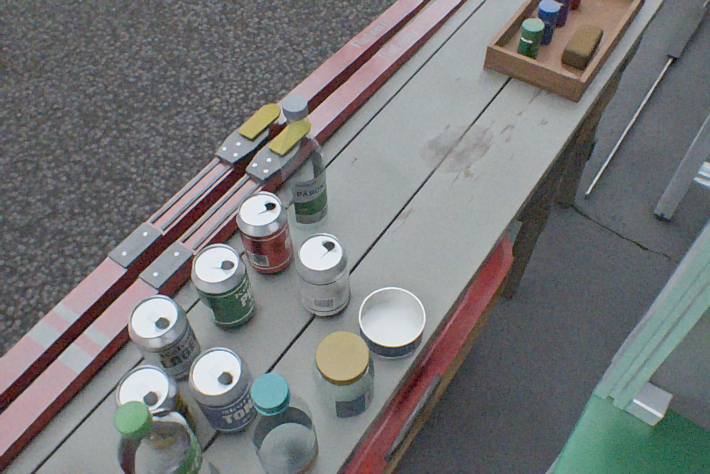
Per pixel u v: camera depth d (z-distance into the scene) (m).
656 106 2.139
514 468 1.454
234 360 0.710
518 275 1.647
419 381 1.268
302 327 0.856
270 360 0.828
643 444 0.612
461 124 1.076
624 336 1.645
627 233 1.835
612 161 1.998
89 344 0.813
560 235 1.834
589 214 1.877
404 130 1.070
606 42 1.126
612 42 1.129
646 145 2.036
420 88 1.130
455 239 0.937
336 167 1.023
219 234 0.914
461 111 1.094
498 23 1.236
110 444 0.768
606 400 0.638
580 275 1.754
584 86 1.082
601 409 0.633
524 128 1.068
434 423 1.519
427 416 1.498
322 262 0.785
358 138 1.060
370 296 0.841
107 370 0.824
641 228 1.845
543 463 1.460
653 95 2.171
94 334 0.820
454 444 1.489
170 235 0.919
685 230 1.838
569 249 1.805
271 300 0.881
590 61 1.158
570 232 1.840
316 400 0.796
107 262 0.883
